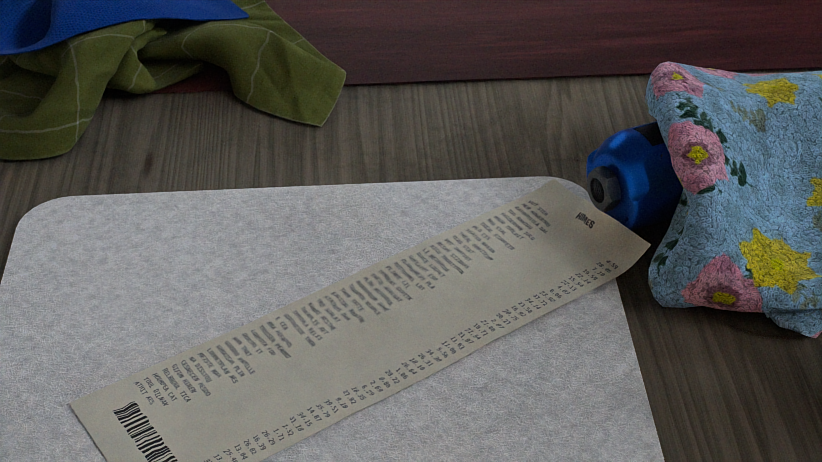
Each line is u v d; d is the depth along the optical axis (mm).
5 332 538
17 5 695
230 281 562
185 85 687
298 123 662
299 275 564
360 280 560
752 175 564
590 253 573
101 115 670
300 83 669
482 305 547
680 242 538
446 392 510
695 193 538
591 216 582
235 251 577
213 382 514
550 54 707
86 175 630
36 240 585
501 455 484
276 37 671
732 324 544
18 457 485
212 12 719
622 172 565
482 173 627
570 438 490
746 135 569
